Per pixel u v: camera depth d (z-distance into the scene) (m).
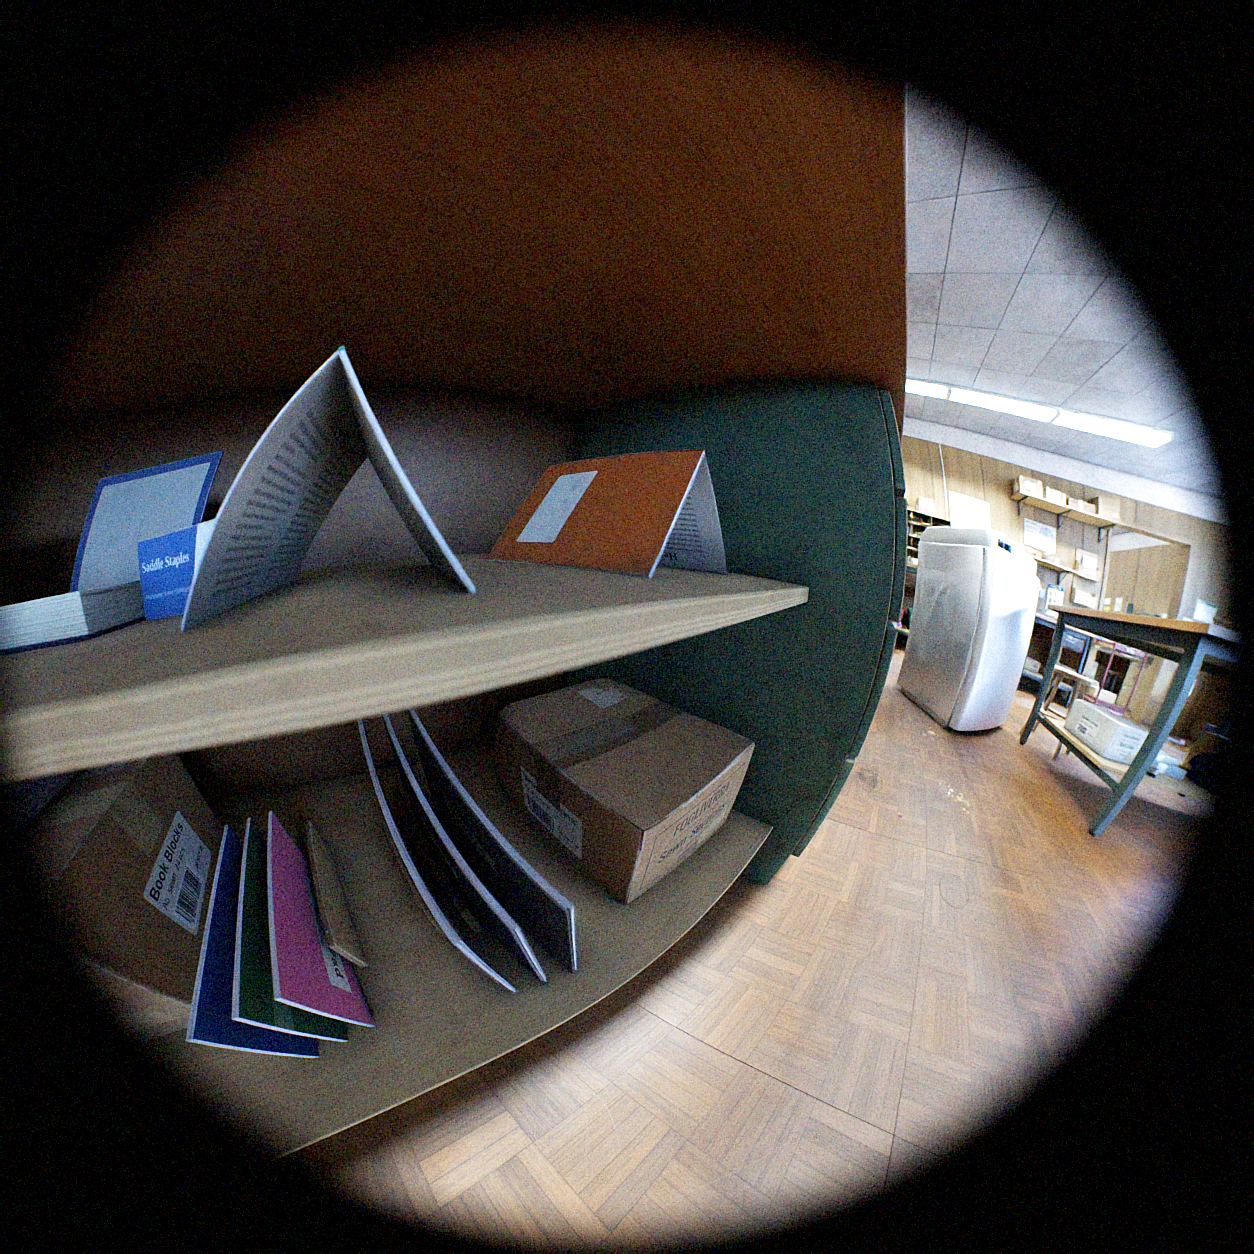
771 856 0.420
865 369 0.188
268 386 0.139
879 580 0.290
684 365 0.346
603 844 0.300
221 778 0.184
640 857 0.267
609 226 0.083
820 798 0.364
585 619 0.113
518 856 0.171
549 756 0.362
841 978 0.146
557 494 0.346
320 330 0.109
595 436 0.586
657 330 0.260
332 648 0.058
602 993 0.158
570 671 0.737
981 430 0.973
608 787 0.317
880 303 0.075
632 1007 0.194
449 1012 0.095
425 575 0.204
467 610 0.103
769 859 0.423
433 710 0.551
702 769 0.349
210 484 0.094
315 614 0.086
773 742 0.424
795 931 0.288
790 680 0.400
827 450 0.301
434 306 0.162
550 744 0.389
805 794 0.383
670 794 0.307
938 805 0.439
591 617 0.114
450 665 0.082
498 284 0.153
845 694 0.340
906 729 0.904
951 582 0.848
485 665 0.090
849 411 0.255
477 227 0.066
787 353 0.237
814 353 0.211
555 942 0.173
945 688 0.859
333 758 0.398
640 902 0.301
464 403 0.437
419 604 0.109
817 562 0.352
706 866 0.358
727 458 0.412
